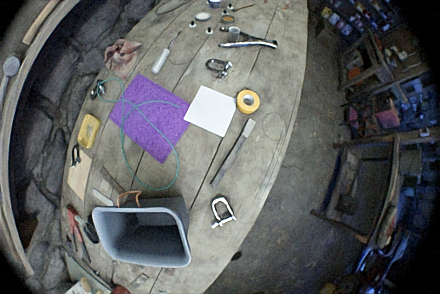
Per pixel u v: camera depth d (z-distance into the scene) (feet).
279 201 3.901
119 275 0.957
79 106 1.108
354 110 3.498
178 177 1.067
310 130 4.073
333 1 2.793
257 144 1.087
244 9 1.230
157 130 1.070
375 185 3.847
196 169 1.072
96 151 1.083
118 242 0.690
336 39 3.641
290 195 3.913
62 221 0.999
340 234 3.698
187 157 1.079
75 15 0.452
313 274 3.525
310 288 3.400
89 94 1.135
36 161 0.641
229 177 1.067
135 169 1.071
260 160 1.077
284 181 3.953
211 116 1.103
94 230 0.821
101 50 1.055
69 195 1.038
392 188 1.133
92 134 1.029
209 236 1.025
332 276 3.405
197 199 1.053
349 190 3.153
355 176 3.191
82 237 0.997
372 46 1.725
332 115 4.139
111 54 1.131
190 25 1.185
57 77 0.653
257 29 1.193
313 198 3.890
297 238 3.765
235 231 1.028
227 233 1.027
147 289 0.947
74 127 1.105
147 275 0.973
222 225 0.960
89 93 1.136
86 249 0.968
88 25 0.661
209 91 1.118
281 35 1.191
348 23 3.528
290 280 3.551
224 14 1.141
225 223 1.035
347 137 4.068
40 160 0.716
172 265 0.575
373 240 1.067
